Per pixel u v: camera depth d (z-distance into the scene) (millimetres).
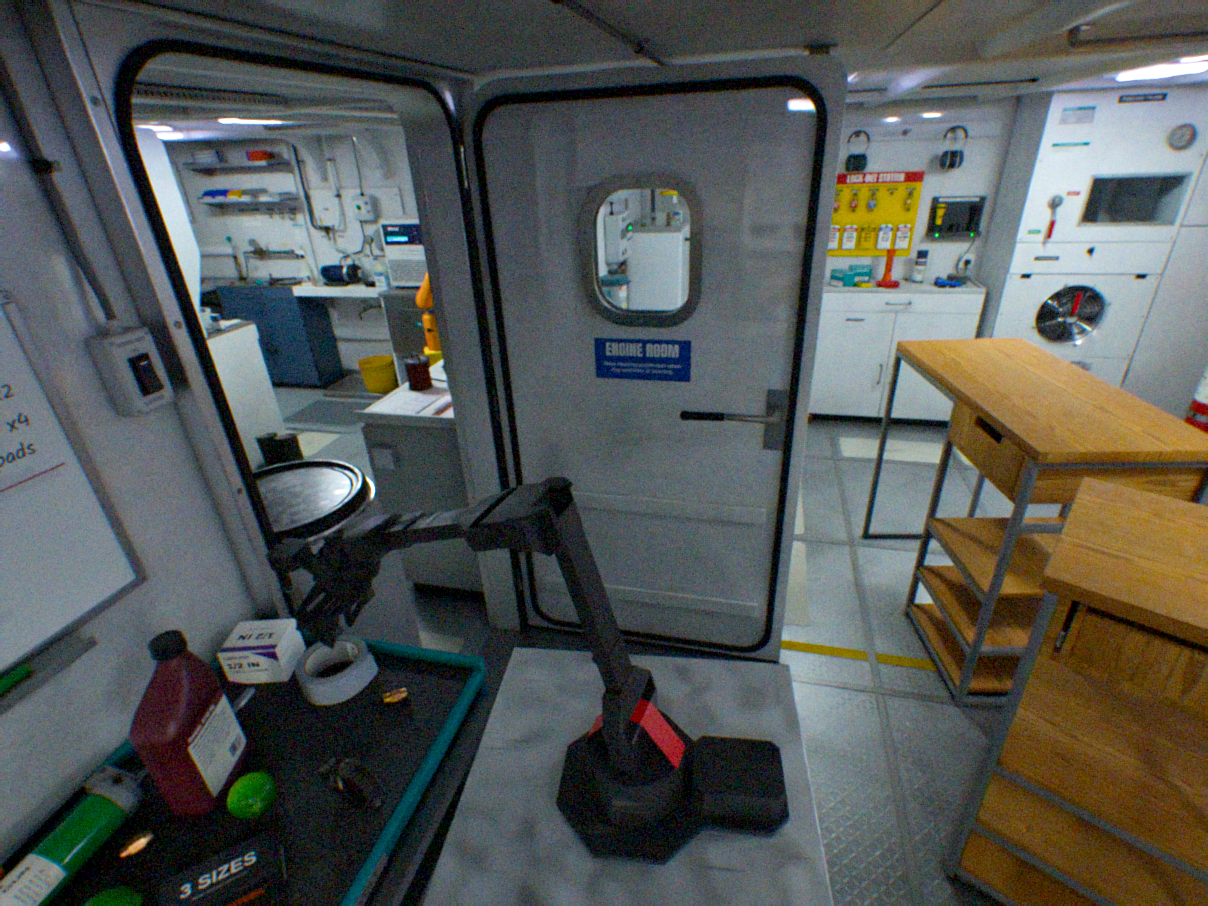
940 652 2216
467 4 897
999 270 3550
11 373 724
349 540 762
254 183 4791
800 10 1046
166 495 937
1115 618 1280
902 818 1748
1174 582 1141
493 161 1703
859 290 3776
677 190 1616
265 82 1450
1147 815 1260
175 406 940
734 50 1471
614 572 2272
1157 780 1327
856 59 1611
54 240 764
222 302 4998
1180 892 1327
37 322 753
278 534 1455
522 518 620
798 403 1809
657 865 725
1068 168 3146
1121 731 1437
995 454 1823
